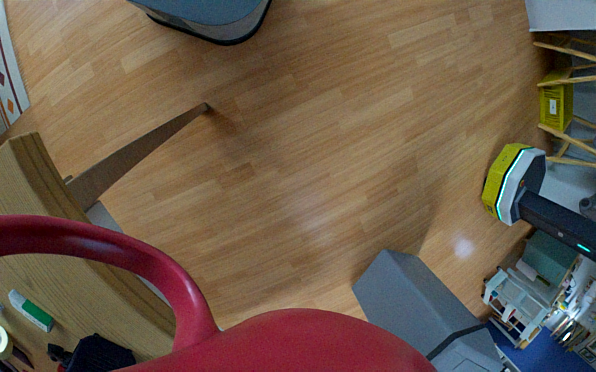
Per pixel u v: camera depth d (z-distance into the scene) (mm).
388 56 903
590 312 878
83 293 96
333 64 858
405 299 835
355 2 823
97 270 99
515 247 1778
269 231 955
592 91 1003
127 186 770
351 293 1190
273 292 1049
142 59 694
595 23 613
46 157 96
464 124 1095
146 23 669
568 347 1016
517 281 1949
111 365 88
